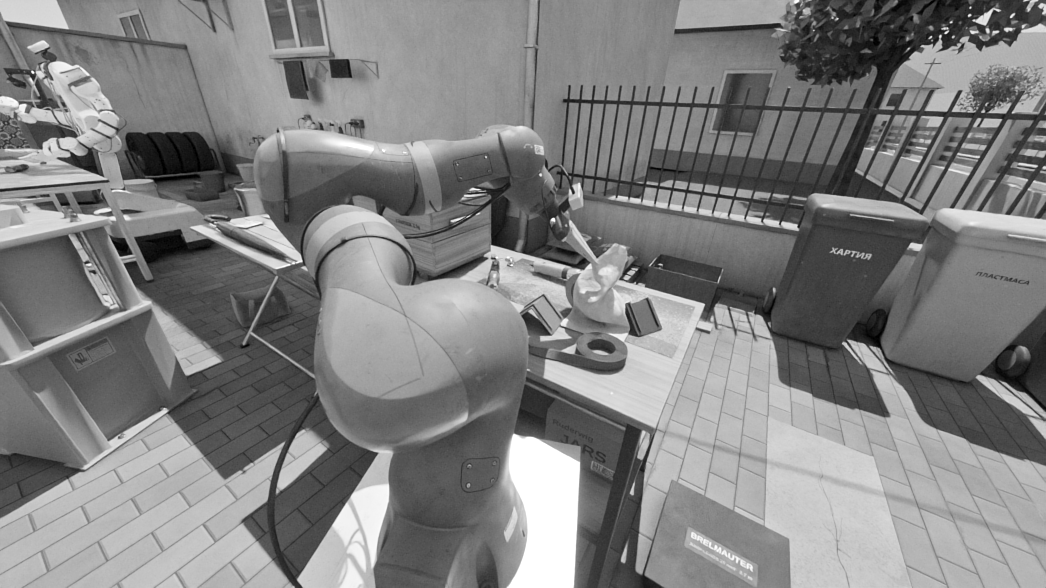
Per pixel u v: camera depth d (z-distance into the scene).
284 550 1.120
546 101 3.055
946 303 1.922
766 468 1.472
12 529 1.135
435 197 0.672
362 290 0.377
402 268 0.481
